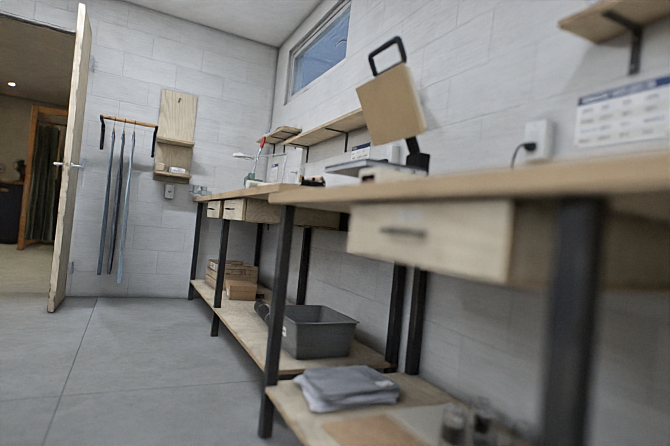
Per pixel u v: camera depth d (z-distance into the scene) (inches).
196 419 60.65
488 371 55.87
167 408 63.20
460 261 25.38
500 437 49.08
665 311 38.71
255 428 59.67
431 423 50.79
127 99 137.82
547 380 20.29
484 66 61.89
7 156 280.12
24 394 63.71
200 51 147.22
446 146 67.66
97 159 134.68
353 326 73.68
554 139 50.39
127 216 132.19
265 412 56.97
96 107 134.11
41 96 273.57
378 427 48.02
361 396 53.64
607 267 26.07
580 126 47.55
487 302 57.07
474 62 63.84
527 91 54.58
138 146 139.66
